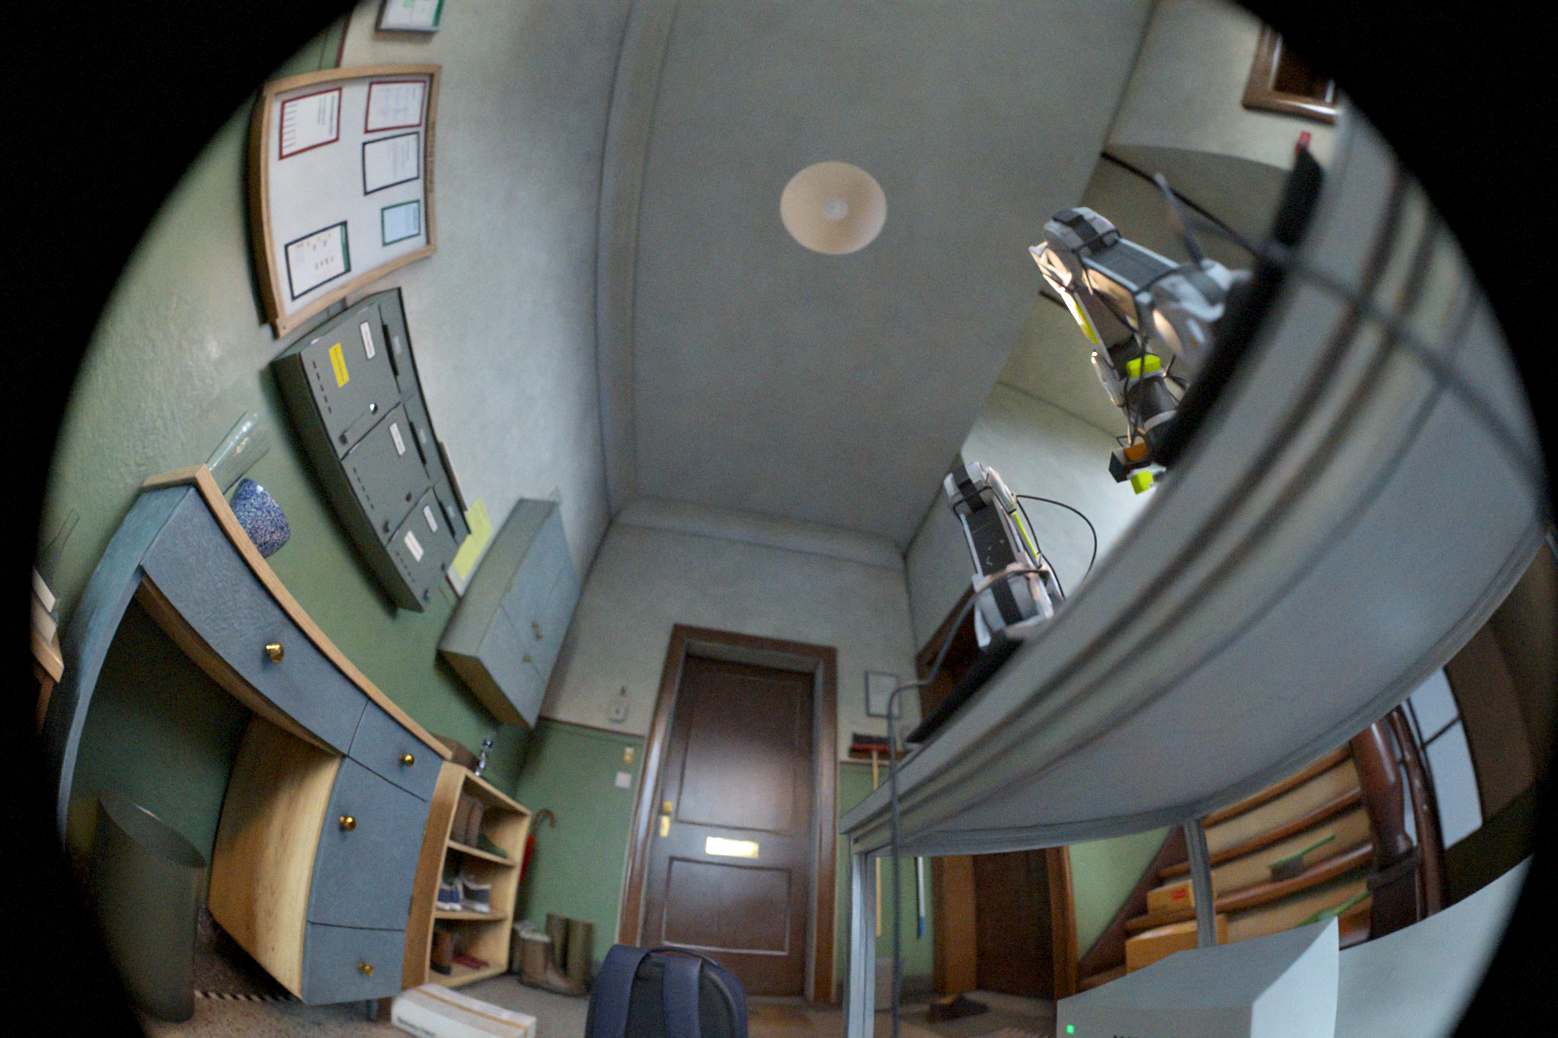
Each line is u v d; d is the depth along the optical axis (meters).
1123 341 0.393
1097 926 1.215
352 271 0.433
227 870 0.258
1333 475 0.071
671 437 2.892
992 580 0.406
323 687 0.468
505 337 1.264
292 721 0.397
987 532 0.527
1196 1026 0.162
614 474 3.069
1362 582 0.135
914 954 2.040
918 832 0.470
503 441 1.523
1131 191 1.147
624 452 2.962
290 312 0.319
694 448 2.972
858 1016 0.487
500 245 0.955
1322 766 0.814
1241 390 0.104
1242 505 0.120
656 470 3.128
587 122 0.909
